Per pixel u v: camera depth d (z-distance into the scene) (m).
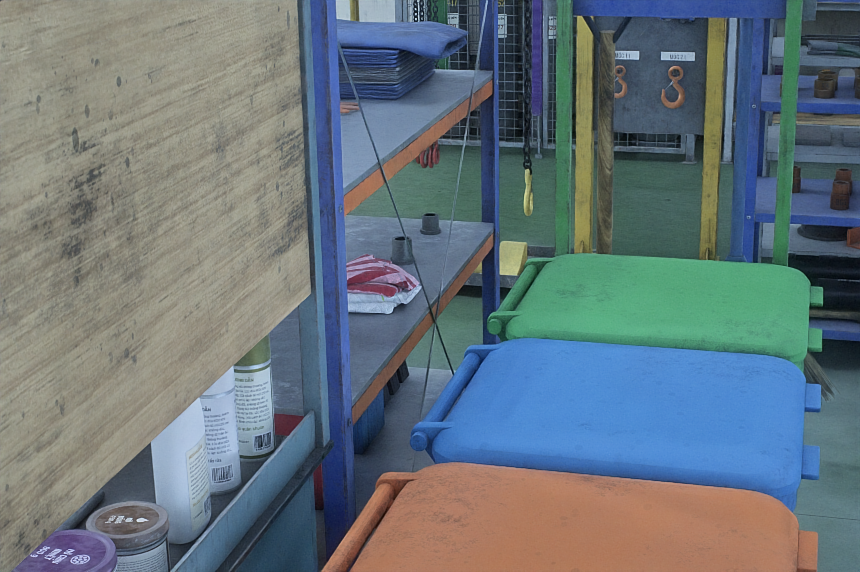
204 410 1.926
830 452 4.060
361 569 1.687
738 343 2.392
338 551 1.750
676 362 2.276
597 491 1.848
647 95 5.226
